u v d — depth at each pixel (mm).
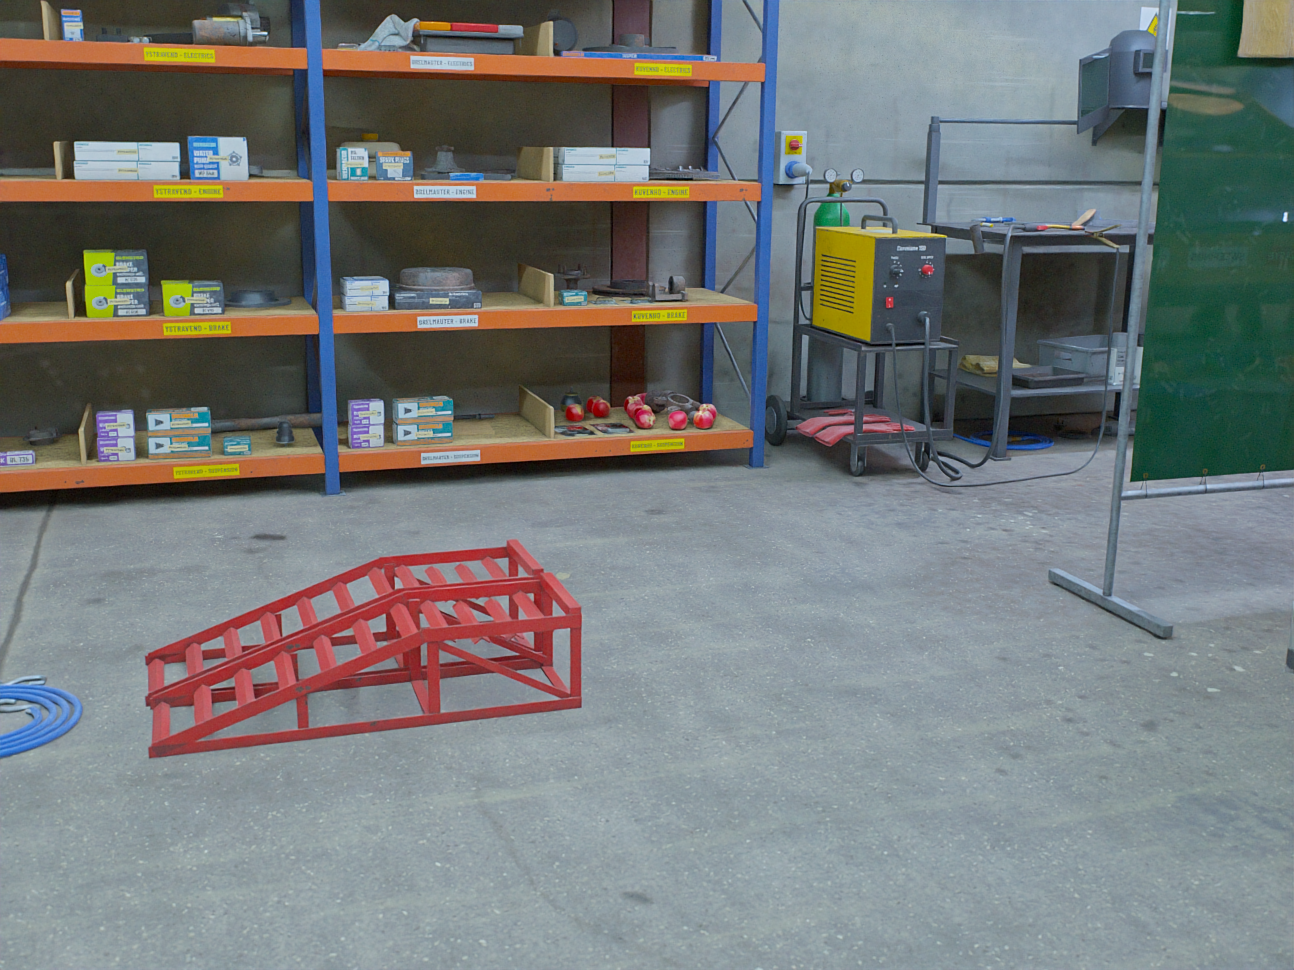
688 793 2551
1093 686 3081
